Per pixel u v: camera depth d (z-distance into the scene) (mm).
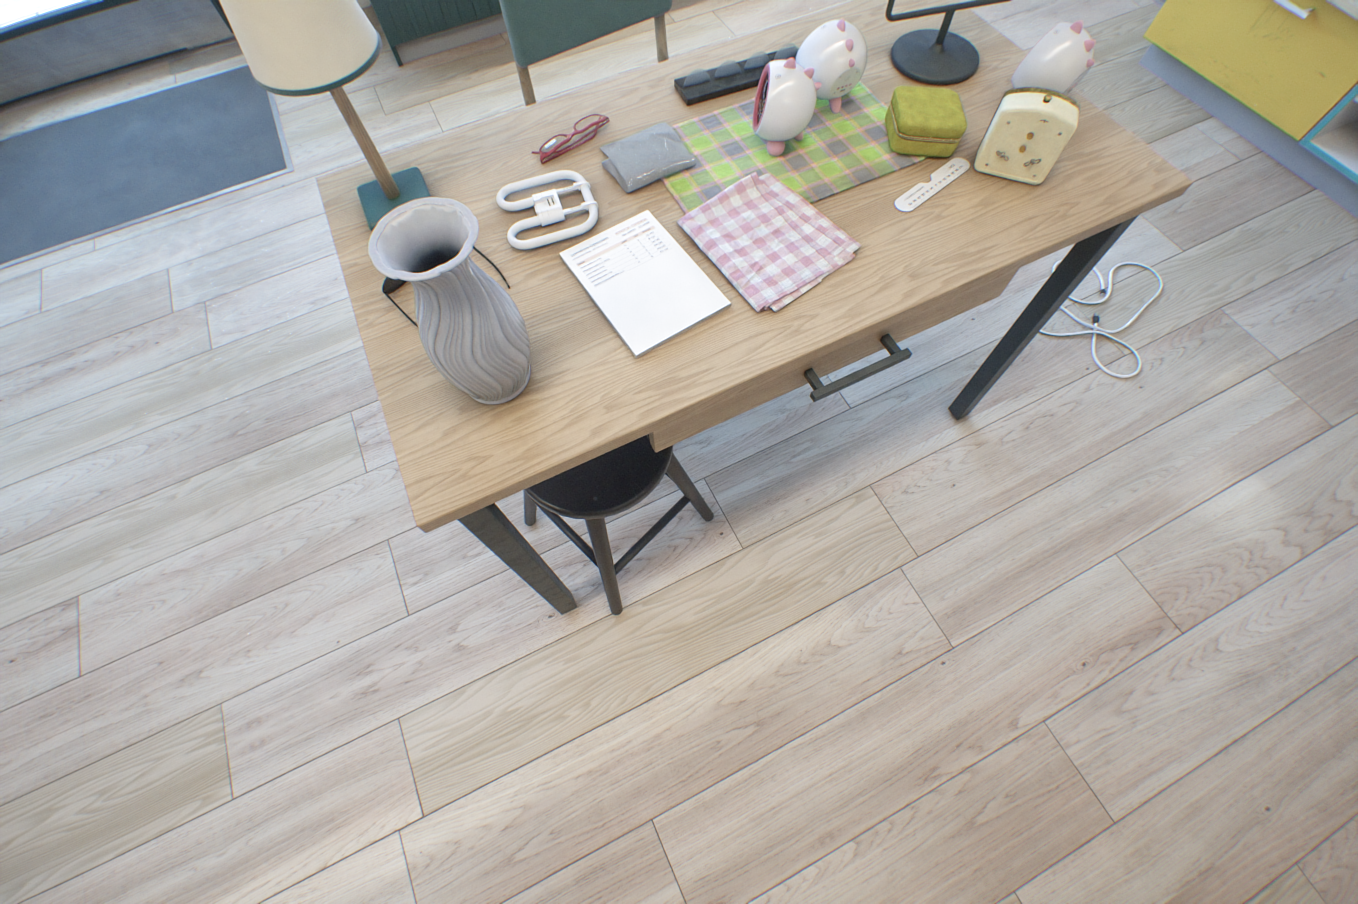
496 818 1183
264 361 1703
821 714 1252
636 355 764
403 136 2131
